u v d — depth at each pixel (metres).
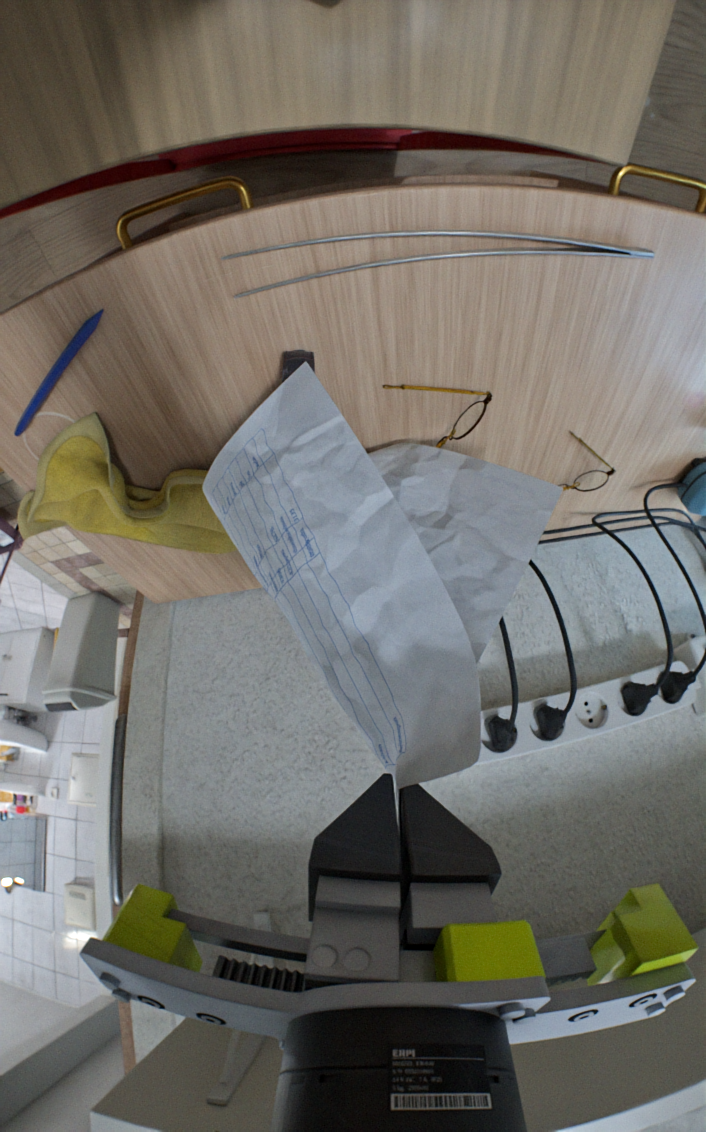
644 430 0.307
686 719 0.349
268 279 0.179
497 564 0.210
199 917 0.079
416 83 0.097
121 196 0.490
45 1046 0.660
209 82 0.087
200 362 0.218
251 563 0.209
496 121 0.111
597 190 0.400
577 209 0.147
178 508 0.315
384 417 0.281
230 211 0.499
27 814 1.692
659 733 0.348
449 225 0.160
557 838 0.313
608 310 0.204
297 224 0.154
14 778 1.818
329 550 0.171
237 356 0.219
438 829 0.105
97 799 1.668
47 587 1.698
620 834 0.302
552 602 0.301
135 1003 0.231
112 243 0.568
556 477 0.360
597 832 0.308
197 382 0.230
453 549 0.224
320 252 0.170
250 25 0.070
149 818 0.347
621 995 0.051
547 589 0.309
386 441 0.303
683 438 0.316
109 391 0.219
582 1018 0.052
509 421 0.294
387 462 0.275
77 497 0.273
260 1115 0.116
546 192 0.141
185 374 0.223
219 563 0.425
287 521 0.185
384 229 0.161
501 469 0.248
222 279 0.174
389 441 0.303
